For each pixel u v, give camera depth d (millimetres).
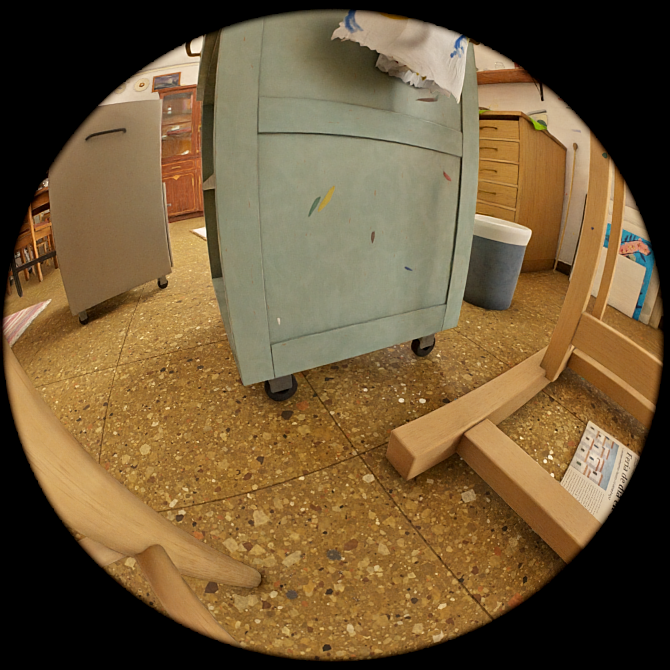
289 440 409
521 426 409
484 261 752
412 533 275
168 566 72
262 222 300
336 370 559
